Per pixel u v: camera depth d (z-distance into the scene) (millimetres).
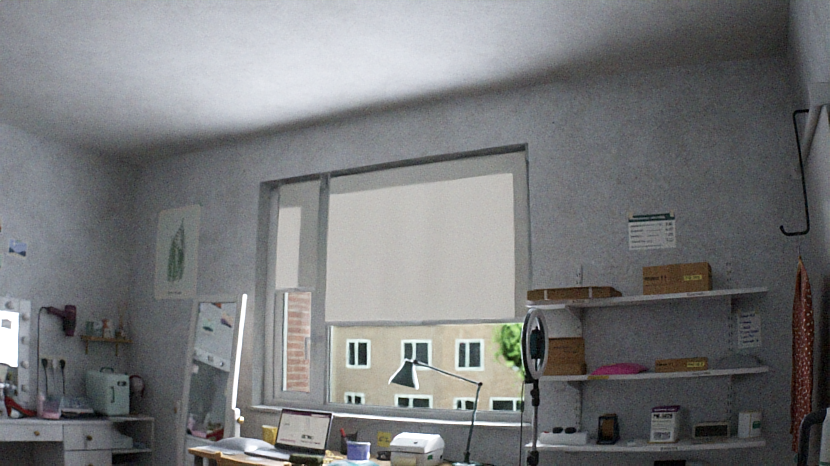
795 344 1993
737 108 2519
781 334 2287
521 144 3029
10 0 2032
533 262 2893
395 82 3040
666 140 2669
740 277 2420
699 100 2613
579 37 2505
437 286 3132
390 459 2903
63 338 3708
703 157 2574
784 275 2320
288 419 3099
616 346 2644
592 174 2819
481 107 3144
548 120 2962
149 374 4015
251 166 3826
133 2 2198
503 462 2796
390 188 3357
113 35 2447
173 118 3477
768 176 2413
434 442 2765
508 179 3047
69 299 3785
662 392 2508
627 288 2662
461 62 2805
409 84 3061
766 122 2443
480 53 2708
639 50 2570
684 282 2334
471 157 3240
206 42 2583
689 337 2491
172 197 4149
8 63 2580
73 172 3879
